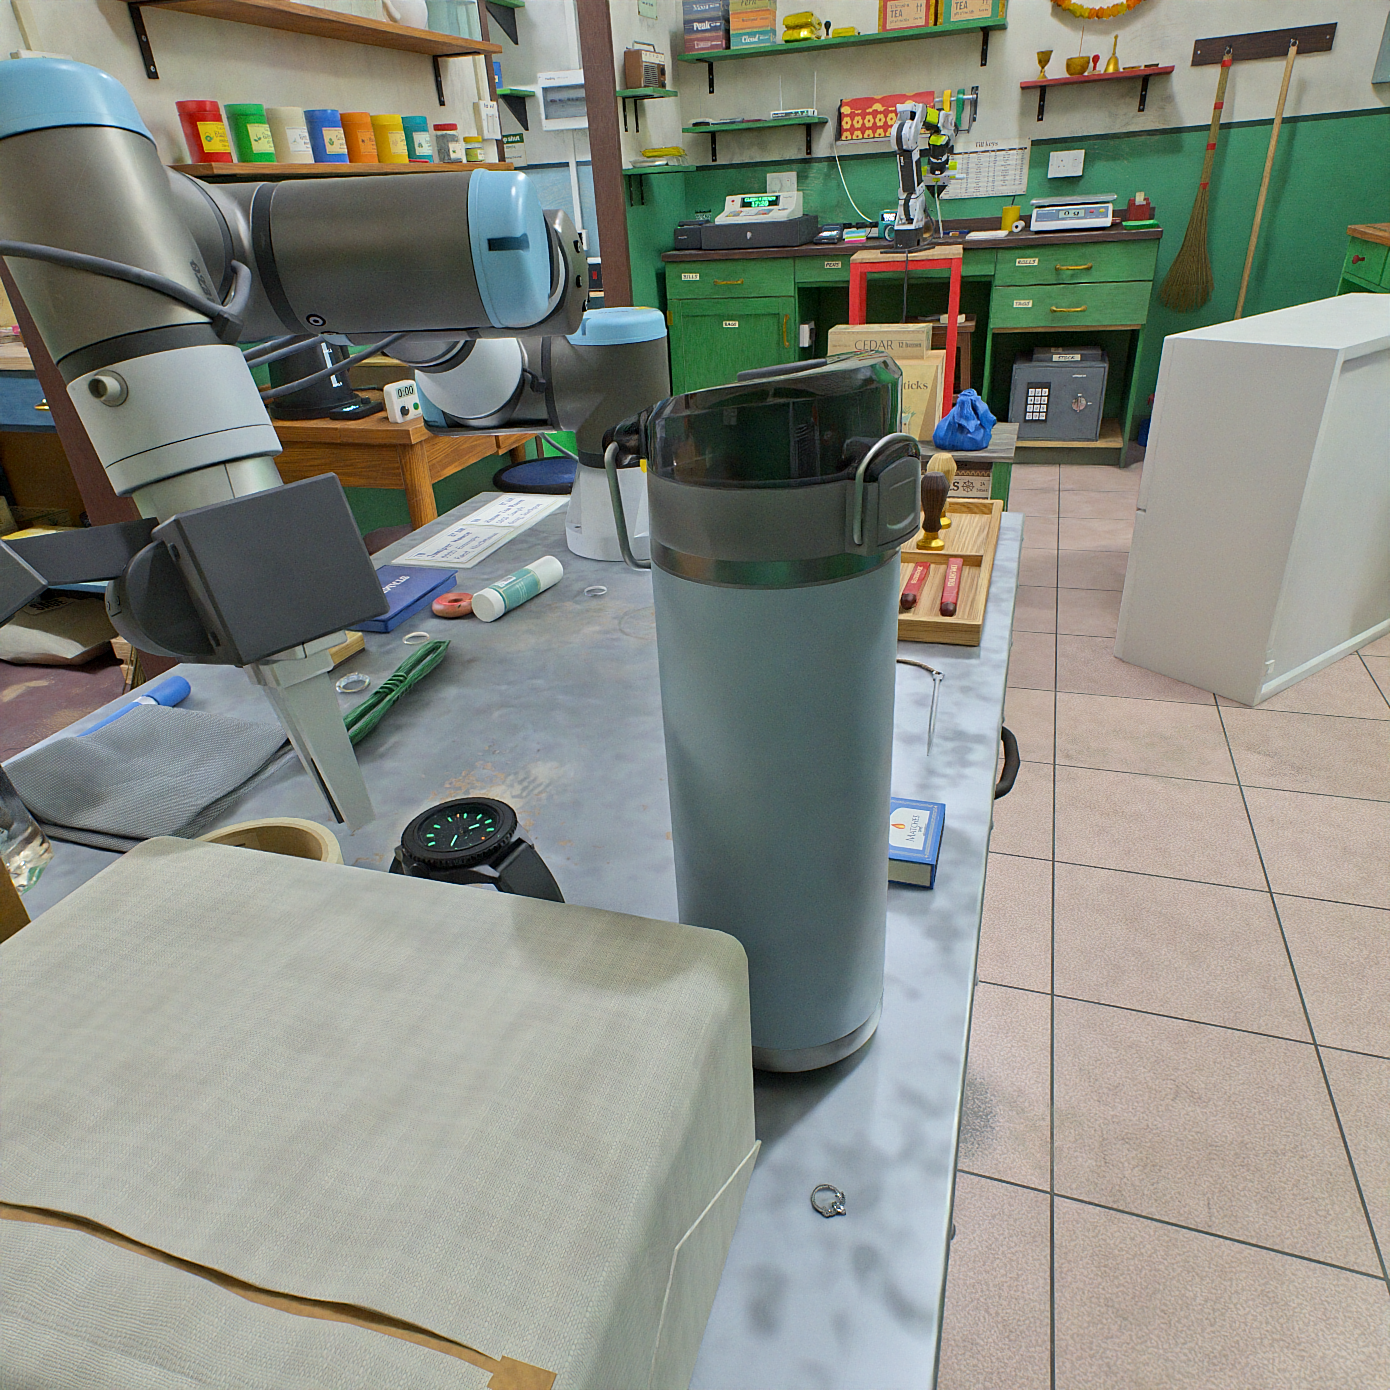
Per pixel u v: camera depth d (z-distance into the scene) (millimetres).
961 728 604
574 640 755
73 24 1704
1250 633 2191
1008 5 3822
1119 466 3994
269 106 2119
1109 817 1897
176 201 378
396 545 987
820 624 288
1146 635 2402
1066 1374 1045
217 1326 208
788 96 4180
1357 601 2398
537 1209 227
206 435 372
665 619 310
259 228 426
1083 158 3959
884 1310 301
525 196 427
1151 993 1498
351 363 619
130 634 388
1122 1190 1220
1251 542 2129
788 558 278
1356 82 3621
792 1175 341
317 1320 207
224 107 1922
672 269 4173
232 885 343
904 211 3553
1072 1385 1036
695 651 302
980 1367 1054
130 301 357
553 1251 219
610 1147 241
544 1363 200
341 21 2069
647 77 3694
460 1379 197
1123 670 2432
